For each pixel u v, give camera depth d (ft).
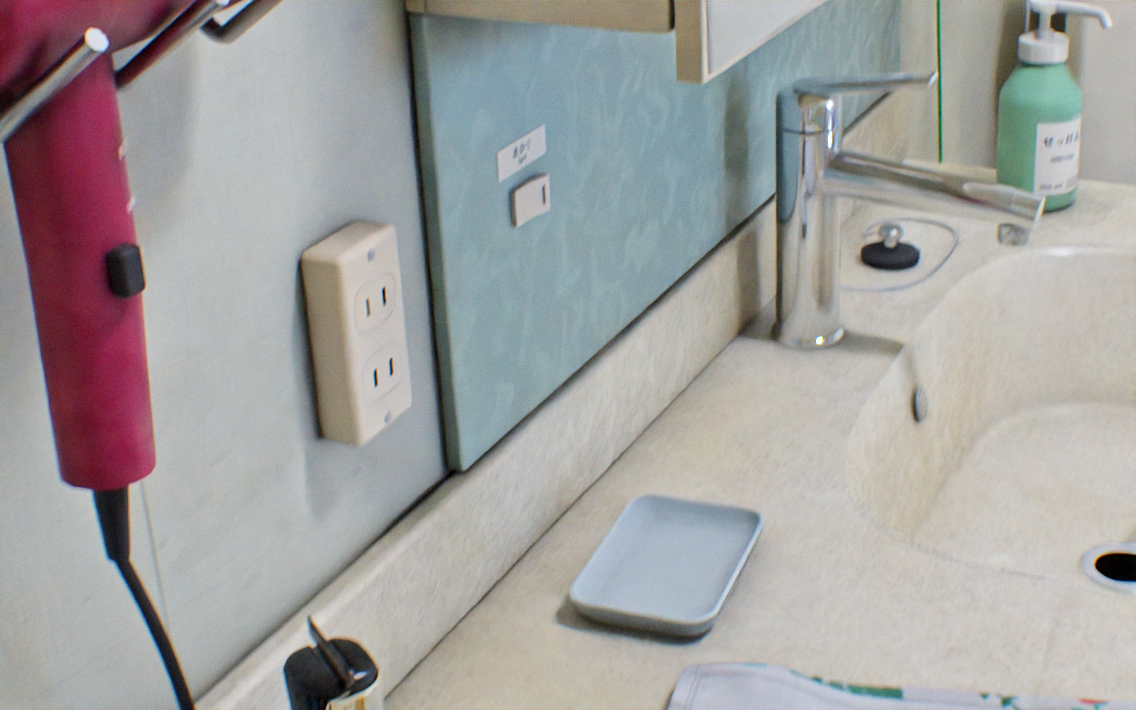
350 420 2.411
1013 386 4.221
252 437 2.308
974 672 2.622
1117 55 5.530
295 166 2.318
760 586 2.880
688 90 3.431
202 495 2.222
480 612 2.839
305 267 2.345
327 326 2.366
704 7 2.295
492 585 2.892
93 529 2.033
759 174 3.871
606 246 3.174
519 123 2.803
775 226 3.728
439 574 2.715
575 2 2.371
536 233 2.910
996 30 6.010
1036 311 4.239
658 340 3.410
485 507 2.829
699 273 3.576
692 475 3.249
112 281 1.654
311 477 2.451
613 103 3.120
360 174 2.466
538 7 2.401
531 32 2.799
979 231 4.373
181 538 2.192
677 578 2.891
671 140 3.386
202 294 2.170
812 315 3.727
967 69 5.691
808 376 3.628
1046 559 3.713
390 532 2.634
